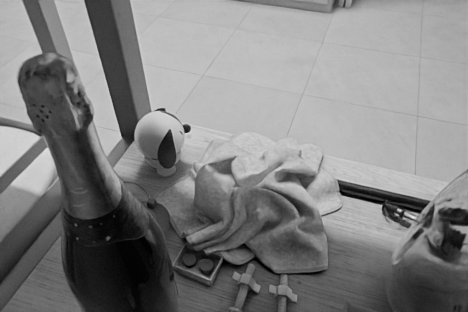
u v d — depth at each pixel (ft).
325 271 1.574
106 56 1.912
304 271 1.563
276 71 4.044
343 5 5.029
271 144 2.082
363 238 1.680
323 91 3.791
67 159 0.833
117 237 0.982
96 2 1.727
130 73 1.961
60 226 1.806
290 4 5.027
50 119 0.761
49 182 2.791
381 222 1.737
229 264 1.600
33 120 0.772
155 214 1.683
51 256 1.638
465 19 4.767
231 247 1.606
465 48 4.302
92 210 0.924
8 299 1.568
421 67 4.057
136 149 2.081
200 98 3.737
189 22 4.822
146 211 1.101
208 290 1.523
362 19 4.815
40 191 2.709
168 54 4.303
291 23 4.772
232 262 1.563
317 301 1.488
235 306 1.434
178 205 1.795
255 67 4.102
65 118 0.767
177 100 3.719
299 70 4.051
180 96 3.763
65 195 0.913
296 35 4.564
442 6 5.021
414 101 3.662
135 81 2.021
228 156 1.793
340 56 4.230
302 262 1.578
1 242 2.375
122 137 2.229
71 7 5.142
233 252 1.612
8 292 1.588
